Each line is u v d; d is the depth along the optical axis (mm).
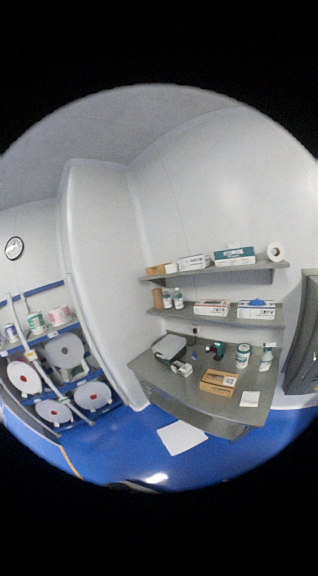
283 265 372
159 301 1161
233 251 587
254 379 529
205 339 1063
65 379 844
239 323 603
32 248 1015
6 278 763
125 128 437
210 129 368
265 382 455
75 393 878
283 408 397
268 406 282
